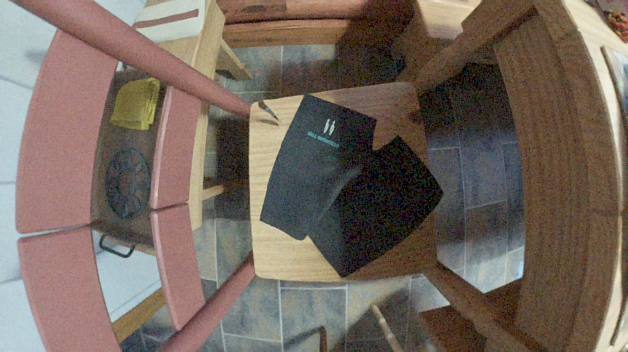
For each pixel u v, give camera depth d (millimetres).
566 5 86
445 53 337
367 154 349
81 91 100
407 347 553
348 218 323
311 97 381
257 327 603
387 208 325
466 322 225
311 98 380
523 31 176
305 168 347
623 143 56
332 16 758
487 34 223
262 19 766
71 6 73
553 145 144
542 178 155
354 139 359
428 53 499
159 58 162
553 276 108
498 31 203
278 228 320
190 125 235
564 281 92
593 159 74
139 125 339
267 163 353
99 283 84
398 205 323
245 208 742
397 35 837
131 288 365
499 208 702
